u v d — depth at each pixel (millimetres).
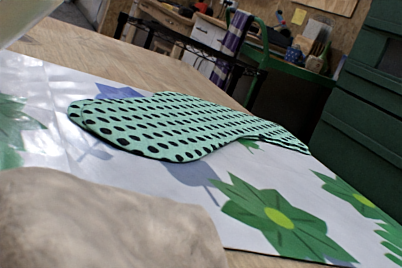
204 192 251
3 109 255
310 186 333
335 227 275
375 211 335
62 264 91
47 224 101
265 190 290
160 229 140
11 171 121
